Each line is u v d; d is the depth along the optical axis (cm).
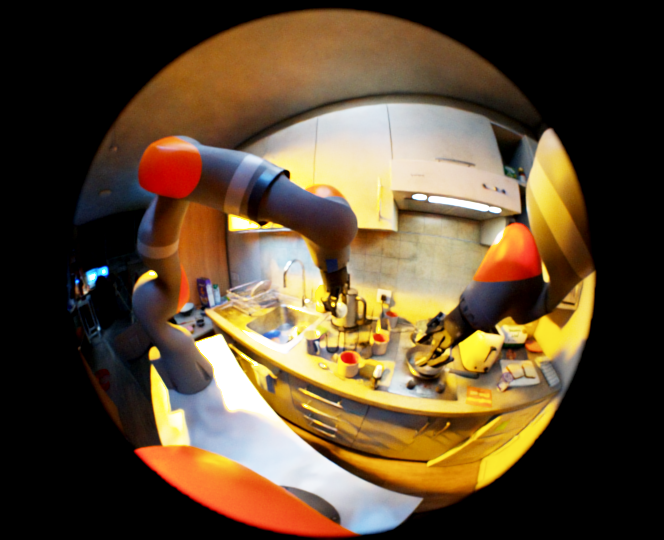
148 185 12.9
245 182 23.3
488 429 21.7
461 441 30.9
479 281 20.7
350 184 62.6
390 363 62.0
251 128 104.0
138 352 60.5
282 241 123.8
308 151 67.0
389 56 24.8
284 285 92.2
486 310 18.6
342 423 60.1
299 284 124.7
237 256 158.7
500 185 27.8
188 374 35.5
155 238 22.0
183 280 38.2
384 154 53.1
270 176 24.3
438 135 40.2
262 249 136.2
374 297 100.0
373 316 102.9
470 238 66.8
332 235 30.1
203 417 27.1
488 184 30.3
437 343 28.8
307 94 68.5
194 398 32.6
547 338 27.8
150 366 91.3
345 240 32.1
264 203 25.8
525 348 41.1
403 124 45.2
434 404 37.1
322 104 81.8
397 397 44.0
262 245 135.2
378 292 97.2
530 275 11.1
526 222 36.3
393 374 54.8
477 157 35.1
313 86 59.9
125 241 192.4
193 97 33.7
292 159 71.8
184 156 14.7
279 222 28.1
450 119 34.3
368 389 49.2
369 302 102.2
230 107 64.4
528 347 38.2
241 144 128.6
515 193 24.9
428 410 35.4
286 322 118.5
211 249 146.4
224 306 105.3
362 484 14.4
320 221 27.9
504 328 53.7
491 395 29.1
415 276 86.1
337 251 36.9
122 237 179.1
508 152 33.9
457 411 30.4
